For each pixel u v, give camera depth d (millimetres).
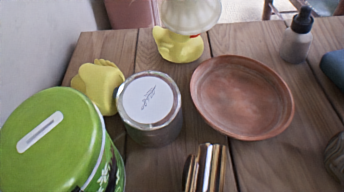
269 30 397
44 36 416
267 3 1132
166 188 264
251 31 404
